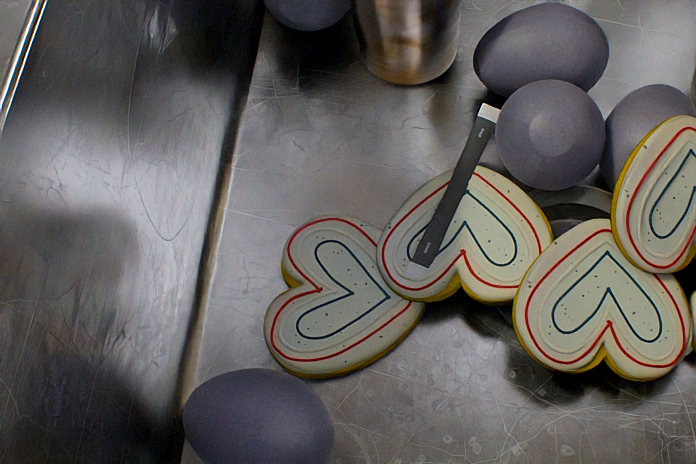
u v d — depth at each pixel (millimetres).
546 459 482
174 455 497
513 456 484
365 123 584
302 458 443
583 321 481
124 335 421
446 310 524
